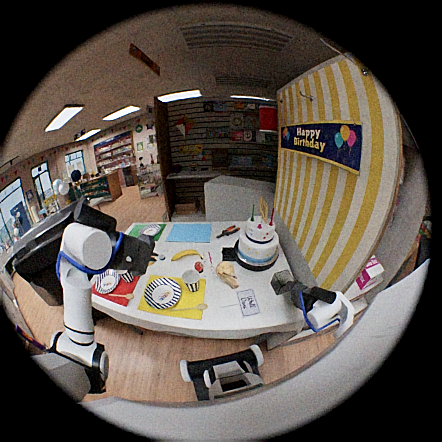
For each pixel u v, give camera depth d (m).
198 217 2.467
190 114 1.975
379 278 0.481
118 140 4.631
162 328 0.520
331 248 0.390
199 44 0.688
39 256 0.405
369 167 0.179
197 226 1.093
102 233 0.187
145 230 1.080
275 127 0.658
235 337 0.490
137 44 0.439
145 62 0.703
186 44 0.660
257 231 0.641
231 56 1.042
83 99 1.161
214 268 0.748
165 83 1.935
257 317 0.491
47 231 0.459
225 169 2.300
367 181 0.199
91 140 4.474
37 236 0.389
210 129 2.011
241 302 0.562
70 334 0.112
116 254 0.238
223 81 2.005
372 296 0.531
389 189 0.120
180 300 0.583
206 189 1.715
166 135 2.072
